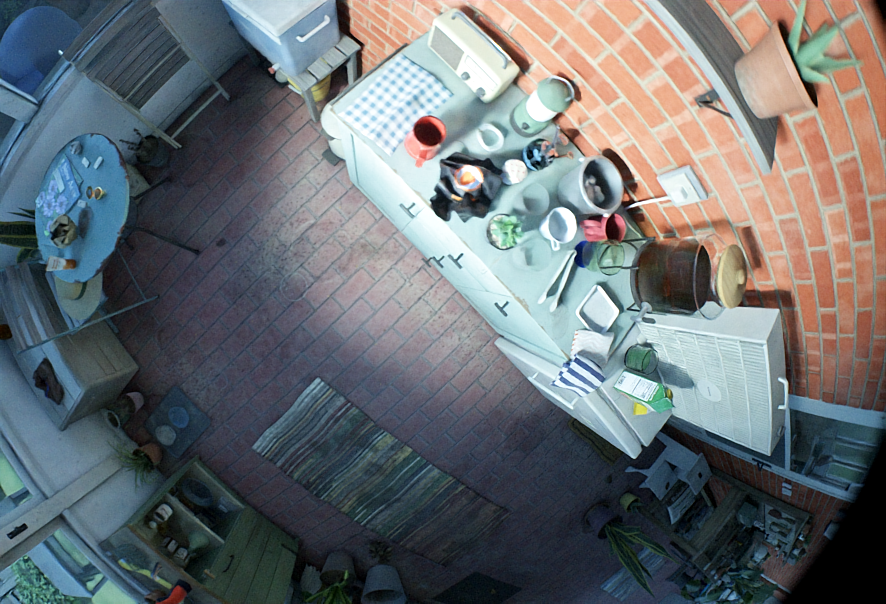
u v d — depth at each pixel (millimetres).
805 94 137
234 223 1713
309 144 1756
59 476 913
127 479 1298
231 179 1737
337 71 1800
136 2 946
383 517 1539
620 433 806
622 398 816
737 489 783
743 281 395
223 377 1632
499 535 1518
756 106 237
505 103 884
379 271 1693
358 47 1390
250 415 1611
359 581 1464
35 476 765
